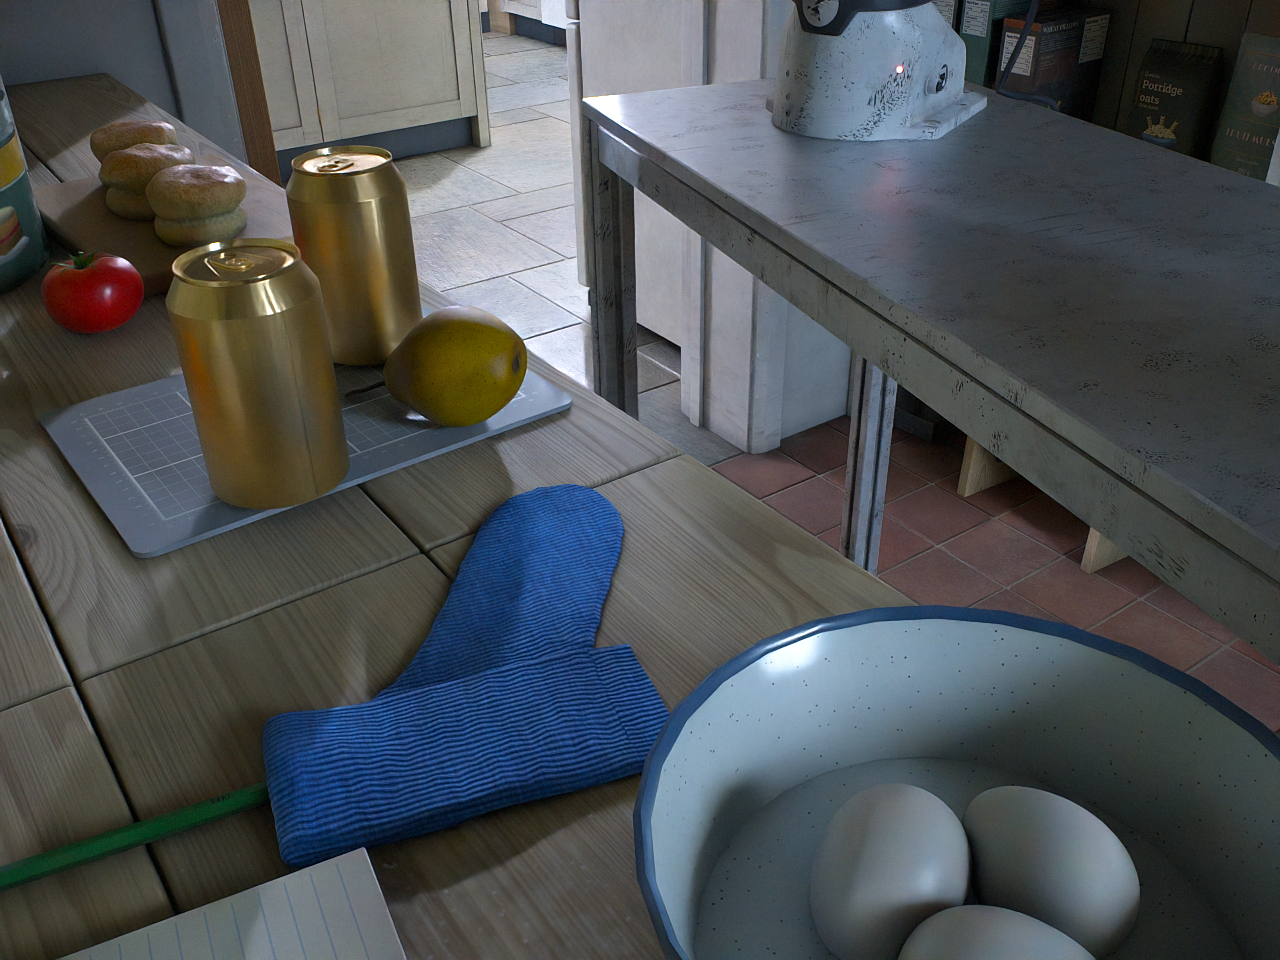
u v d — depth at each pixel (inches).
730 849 14.42
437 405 23.02
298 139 157.26
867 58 39.16
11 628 18.89
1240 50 72.11
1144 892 13.77
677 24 93.72
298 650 18.29
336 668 17.91
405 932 13.78
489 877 14.45
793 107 40.97
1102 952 12.31
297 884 14.07
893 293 28.40
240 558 20.49
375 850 14.85
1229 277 28.95
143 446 23.77
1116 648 14.36
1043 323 26.72
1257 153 71.76
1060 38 76.83
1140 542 22.02
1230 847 13.39
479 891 14.27
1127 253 30.49
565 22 228.98
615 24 100.59
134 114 48.33
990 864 12.74
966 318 27.03
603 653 17.82
